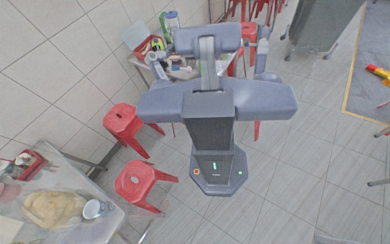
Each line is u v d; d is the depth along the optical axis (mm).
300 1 1845
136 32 1444
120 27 1301
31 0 840
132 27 1391
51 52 991
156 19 1578
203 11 2209
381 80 1792
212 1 2306
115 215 781
